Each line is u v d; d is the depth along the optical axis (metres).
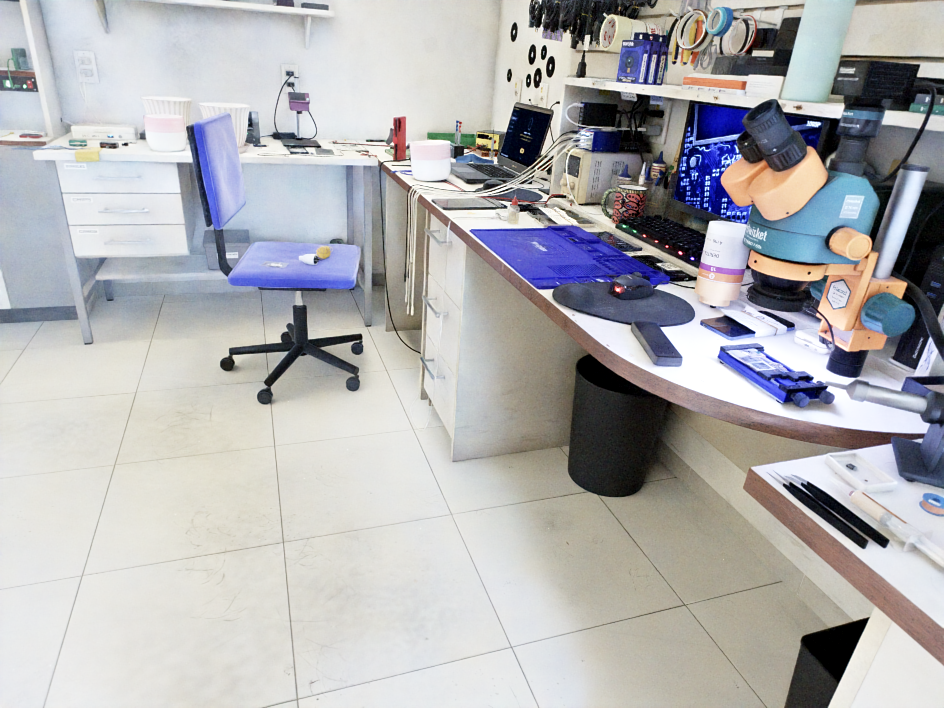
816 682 1.034
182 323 2.802
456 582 1.524
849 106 0.772
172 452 1.924
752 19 1.410
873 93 0.740
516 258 1.383
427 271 2.111
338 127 3.024
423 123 3.143
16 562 1.488
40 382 2.252
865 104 0.762
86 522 1.625
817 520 0.625
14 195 2.451
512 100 2.972
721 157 1.480
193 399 2.216
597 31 1.972
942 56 1.121
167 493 1.749
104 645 1.301
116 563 1.506
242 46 2.758
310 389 2.337
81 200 2.324
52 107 2.528
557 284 1.237
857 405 0.858
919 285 1.024
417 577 1.530
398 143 2.498
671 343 0.968
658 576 1.589
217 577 1.487
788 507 0.654
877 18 1.229
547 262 1.371
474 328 1.797
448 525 1.708
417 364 2.589
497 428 1.978
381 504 1.769
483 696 1.255
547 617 1.447
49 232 2.542
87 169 2.289
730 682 1.322
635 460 1.813
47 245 2.560
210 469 1.860
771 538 1.624
